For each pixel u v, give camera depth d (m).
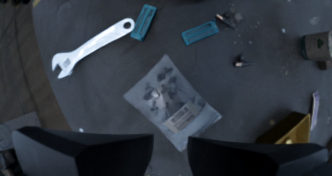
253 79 0.247
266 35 0.234
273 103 0.252
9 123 0.814
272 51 0.238
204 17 0.235
